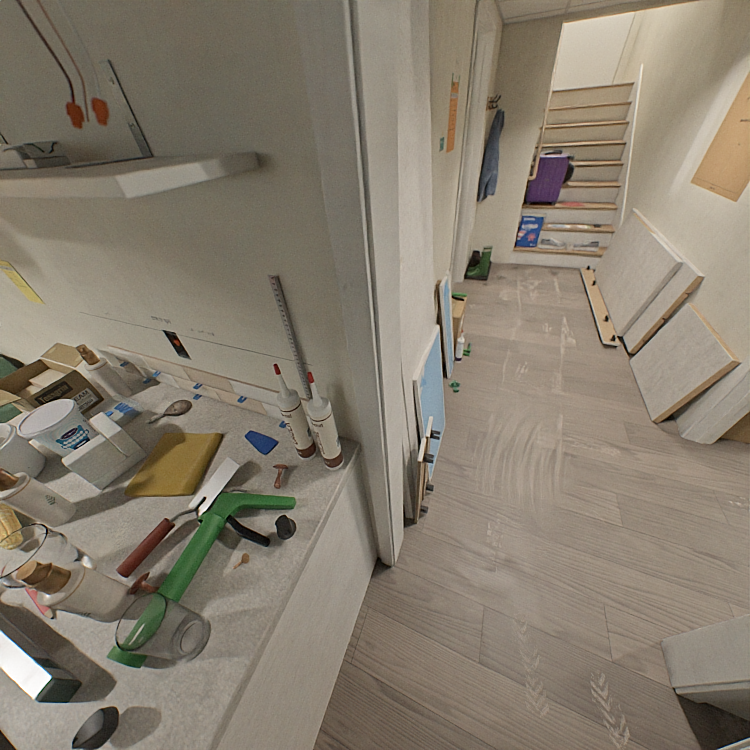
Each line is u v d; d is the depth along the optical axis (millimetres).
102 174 289
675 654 1026
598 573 1271
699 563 1273
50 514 646
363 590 1229
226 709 440
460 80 1533
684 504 1459
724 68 2062
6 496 579
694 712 970
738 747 781
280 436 821
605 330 2507
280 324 613
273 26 316
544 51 2646
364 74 317
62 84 457
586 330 2614
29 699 462
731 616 1139
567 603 1202
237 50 342
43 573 426
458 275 3485
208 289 631
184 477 731
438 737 966
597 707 991
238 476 735
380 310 506
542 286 3299
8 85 497
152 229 582
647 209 2777
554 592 1232
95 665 487
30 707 455
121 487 733
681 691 984
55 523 661
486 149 3027
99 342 1043
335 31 289
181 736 423
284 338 637
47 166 457
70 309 962
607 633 1127
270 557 591
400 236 851
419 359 1260
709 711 969
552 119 4122
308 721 864
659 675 1036
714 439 1670
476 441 1818
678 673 999
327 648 903
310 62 312
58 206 650
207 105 393
